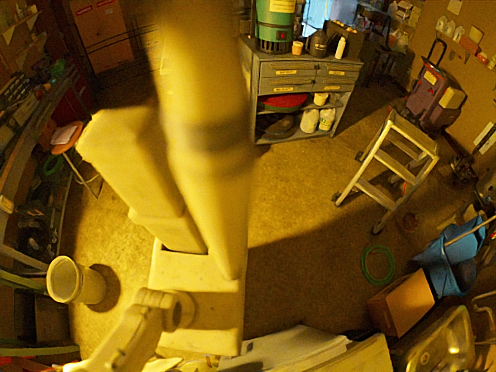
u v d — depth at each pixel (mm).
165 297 330
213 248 230
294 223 1456
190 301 442
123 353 174
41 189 1361
